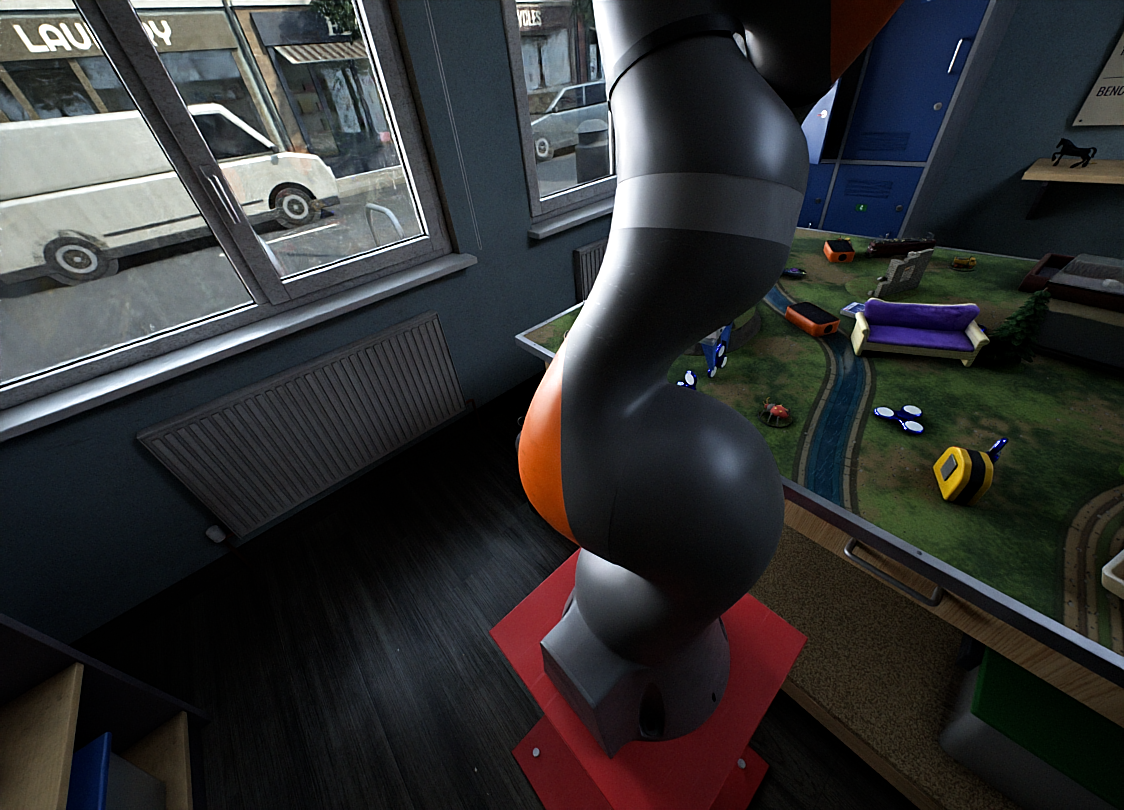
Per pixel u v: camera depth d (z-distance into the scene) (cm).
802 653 102.7
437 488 189.3
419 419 190.5
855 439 70.5
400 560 161.5
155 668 138.4
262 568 165.3
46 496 119.7
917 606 108.2
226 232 127.0
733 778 101.2
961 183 217.8
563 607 63.5
